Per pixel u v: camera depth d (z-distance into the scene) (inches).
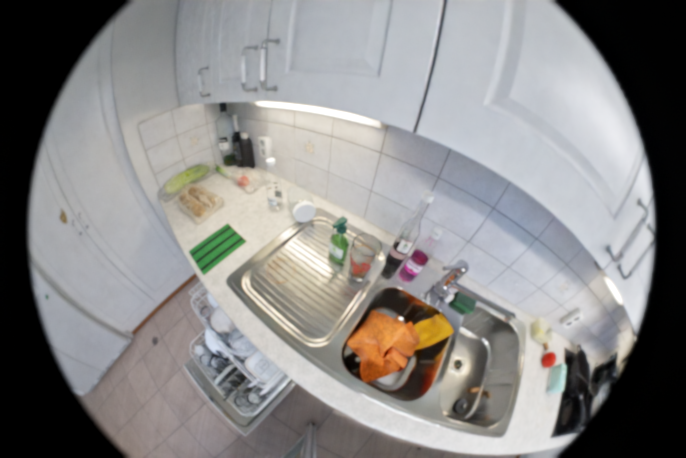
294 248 25.15
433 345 19.67
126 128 14.65
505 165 5.82
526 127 4.30
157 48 9.69
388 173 23.46
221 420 23.12
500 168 6.05
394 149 20.97
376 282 22.47
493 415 9.78
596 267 7.52
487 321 20.73
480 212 18.49
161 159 25.53
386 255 25.78
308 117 24.92
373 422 10.81
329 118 23.22
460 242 22.39
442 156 17.96
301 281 21.74
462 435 8.14
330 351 15.96
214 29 8.14
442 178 19.43
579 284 10.43
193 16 6.96
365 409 11.86
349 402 12.35
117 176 17.89
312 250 25.46
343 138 24.07
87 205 11.90
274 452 20.07
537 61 2.02
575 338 11.16
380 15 4.48
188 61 13.22
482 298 16.40
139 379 19.43
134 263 27.83
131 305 27.63
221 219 26.91
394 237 28.74
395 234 28.75
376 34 5.35
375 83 7.14
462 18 2.79
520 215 15.04
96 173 12.36
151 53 9.41
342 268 23.86
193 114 26.87
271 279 21.39
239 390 23.25
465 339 22.99
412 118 7.34
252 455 17.61
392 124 8.09
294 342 16.13
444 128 6.74
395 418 11.05
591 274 8.39
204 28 8.37
